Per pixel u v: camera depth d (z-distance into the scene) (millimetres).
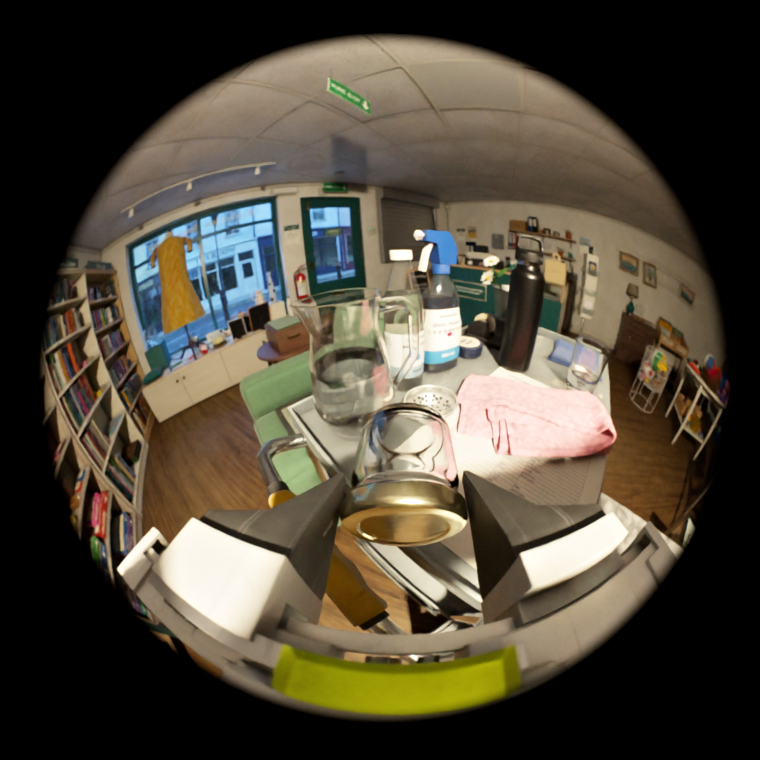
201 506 888
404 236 3433
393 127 942
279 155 1123
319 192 2257
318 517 63
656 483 526
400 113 731
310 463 579
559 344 504
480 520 65
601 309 2354
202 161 638
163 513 734
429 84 346
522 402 284
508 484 211
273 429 921
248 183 1505
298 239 2437
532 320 343
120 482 560
